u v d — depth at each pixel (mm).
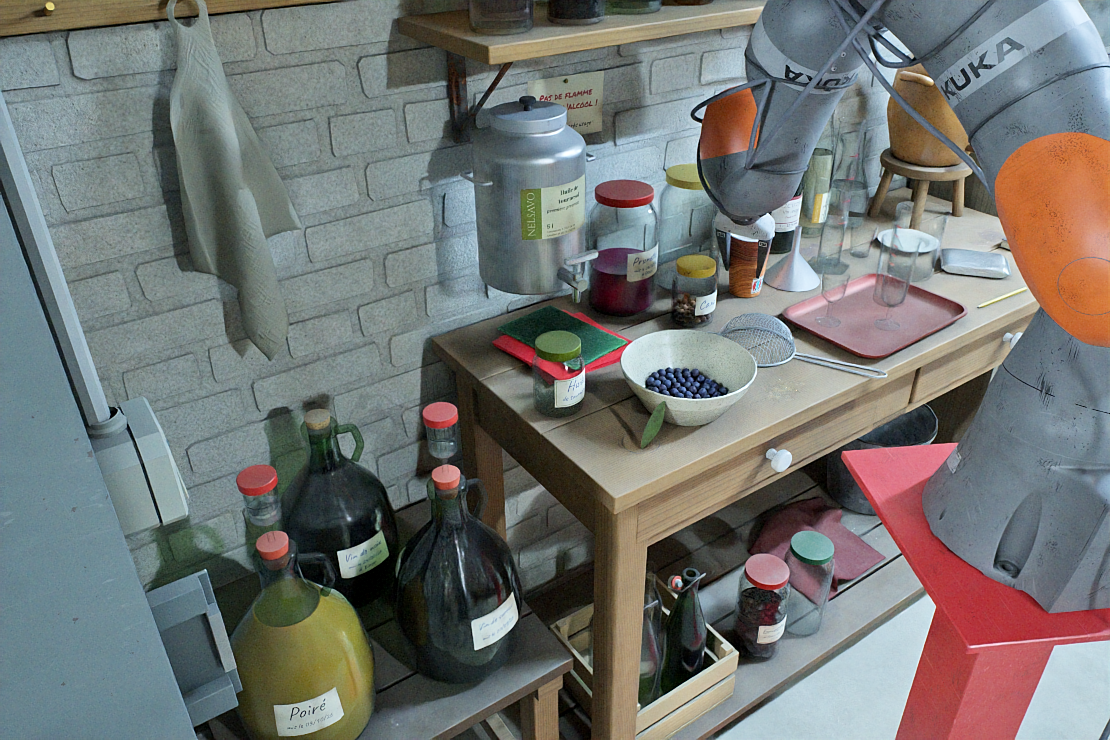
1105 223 742
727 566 1931
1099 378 876
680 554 1965
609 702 1353
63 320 505
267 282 1145
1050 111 778
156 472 549
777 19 982
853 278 1606
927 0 805
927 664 1192
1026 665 1084
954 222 1830
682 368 1298
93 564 527
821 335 1389
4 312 439
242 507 1401
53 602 523
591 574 1916
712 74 1567
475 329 1457
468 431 1502
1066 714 1722
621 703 1362
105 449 536
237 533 1417
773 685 1659
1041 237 782
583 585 1888
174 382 1242
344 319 1354
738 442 1182
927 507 1034
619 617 1252
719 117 1151
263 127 1160
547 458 1297
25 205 469
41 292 494
